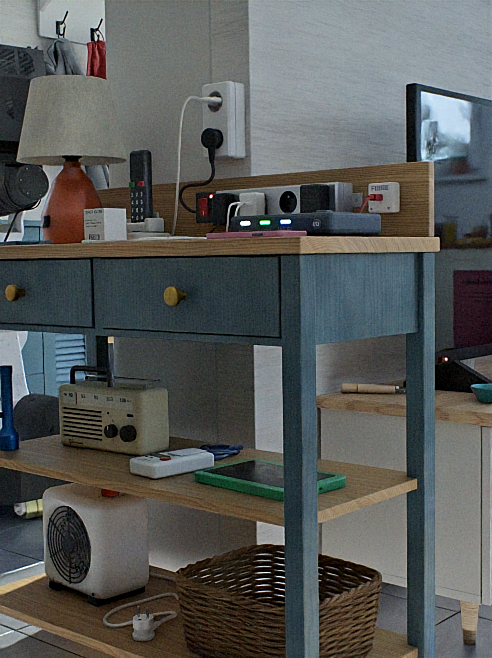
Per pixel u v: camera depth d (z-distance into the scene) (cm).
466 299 214.4
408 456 166.4
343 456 206.1
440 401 197.2
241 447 187.5
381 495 157.6
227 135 189.0
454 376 210.7
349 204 172.5
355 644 160.8
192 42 201.6
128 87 214.8
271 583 183.4
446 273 207.5
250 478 160.1
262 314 142.1
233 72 193.0
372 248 149.5
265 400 197.6
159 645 170.5
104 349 218.9
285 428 141.0
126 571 191.8
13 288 176.0
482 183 217.8
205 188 195.9
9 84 303.0
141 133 213.2
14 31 404.8
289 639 143.1
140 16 210.9
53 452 192.9
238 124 190.6
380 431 199.6
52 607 190.0
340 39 212.1
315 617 143.1
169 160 208.2
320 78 207.3
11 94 315.7
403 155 232.5
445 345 208.3
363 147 220.0
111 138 198.5
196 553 210.8
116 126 201.5
